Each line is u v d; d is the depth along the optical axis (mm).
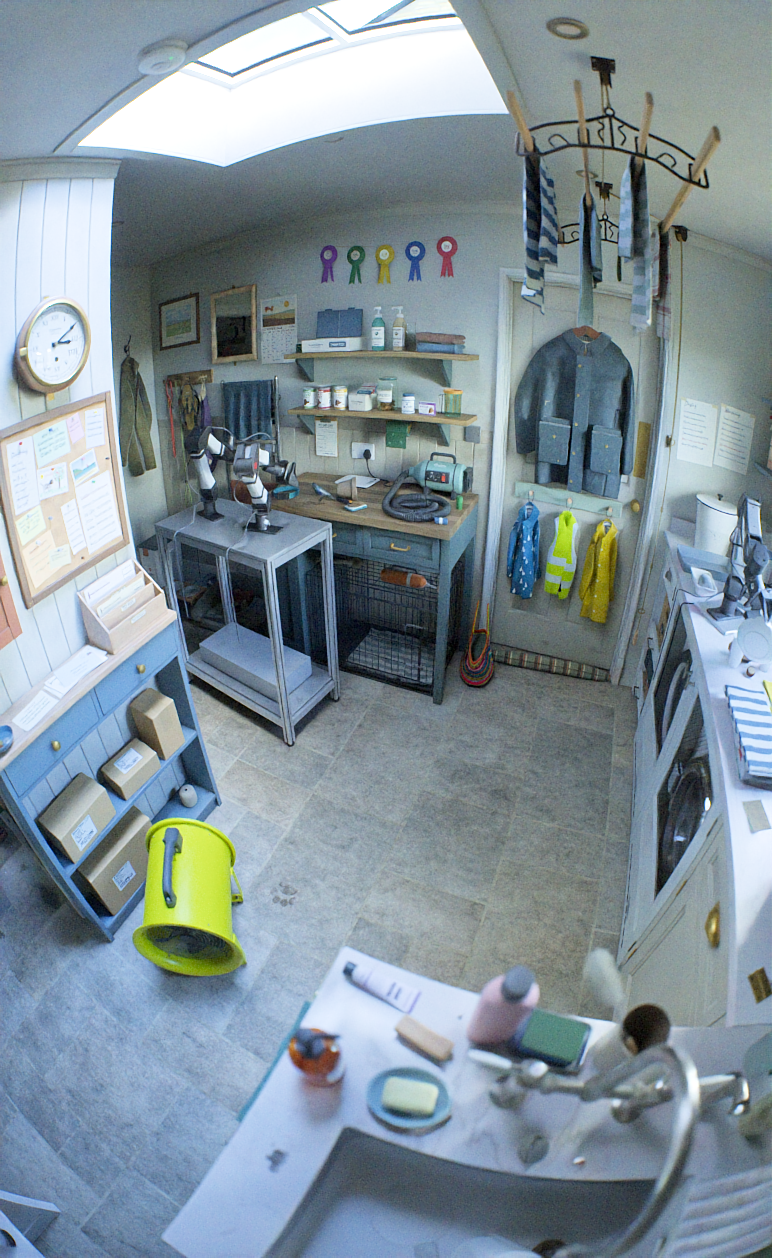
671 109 594
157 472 3489
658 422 2083
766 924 590
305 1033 419
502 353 2248
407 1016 564
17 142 498
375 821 2008
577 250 1857
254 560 1960
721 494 1934
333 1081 465
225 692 2515
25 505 1085
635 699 2628
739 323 1638
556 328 2182
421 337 2172
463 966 1444
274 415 2882
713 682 1231
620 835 1866
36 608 1201
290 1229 324
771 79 244
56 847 1261
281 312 2600
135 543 3422
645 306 934
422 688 2710
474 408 2450
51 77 329
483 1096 462
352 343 2338
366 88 962
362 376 2610
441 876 1775
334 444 2857
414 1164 491
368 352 2289
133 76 491
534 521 2591
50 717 1118
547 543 2715
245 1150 370
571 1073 472
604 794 2072
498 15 427
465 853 1864
